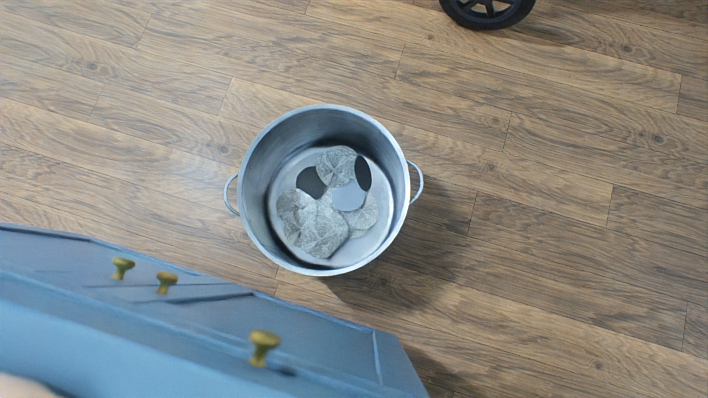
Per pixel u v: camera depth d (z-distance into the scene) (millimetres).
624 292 1039
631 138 1128
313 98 1160
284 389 284
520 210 1087
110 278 536
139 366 274
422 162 1117
